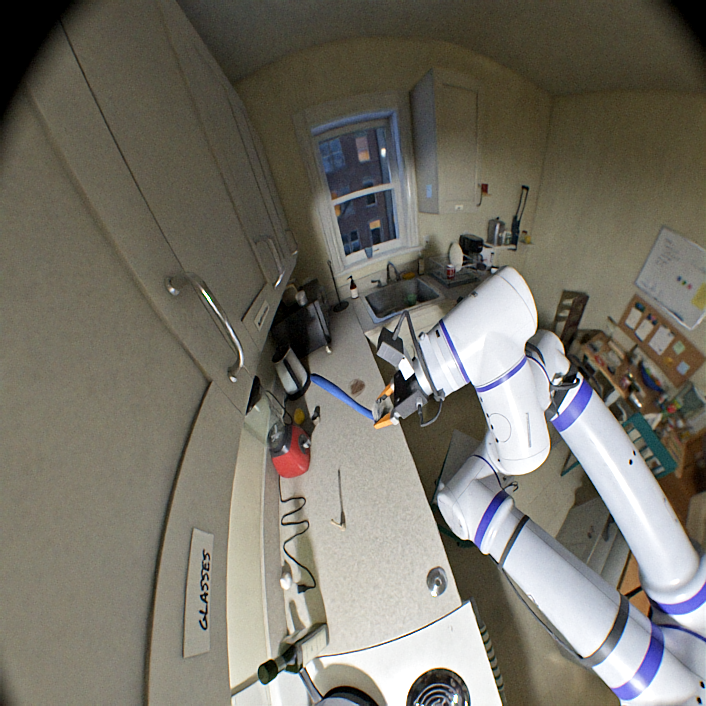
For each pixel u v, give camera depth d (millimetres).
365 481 612
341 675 312
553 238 1038
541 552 225
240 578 335
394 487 578
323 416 806
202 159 124
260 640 297
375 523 533
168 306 97
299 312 892
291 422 827
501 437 221
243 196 275
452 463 748
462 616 337
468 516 404
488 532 340
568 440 198
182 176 93
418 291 1428
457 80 328
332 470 661
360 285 1402
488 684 220
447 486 494
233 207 239
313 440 751
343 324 1193
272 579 436
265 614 349
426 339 250
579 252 820
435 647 314
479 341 198
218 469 145
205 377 155
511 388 187
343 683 299
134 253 52
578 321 994
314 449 727
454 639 311
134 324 64
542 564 212
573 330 1088
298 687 272
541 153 664
